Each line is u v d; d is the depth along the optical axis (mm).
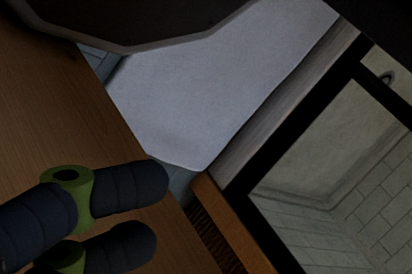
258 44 1427
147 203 160
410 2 606
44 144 584
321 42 1539
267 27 1401
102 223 539
